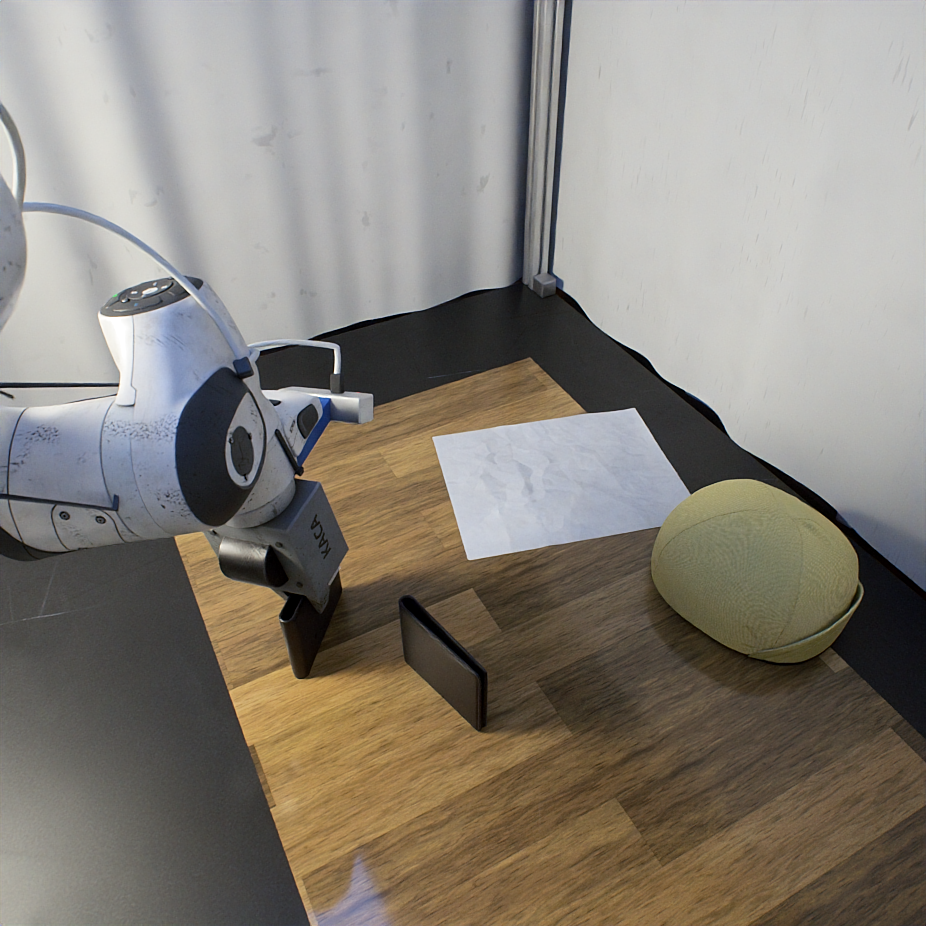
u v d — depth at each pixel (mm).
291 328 1194
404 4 991
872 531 891
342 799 687
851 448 890
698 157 936
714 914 617
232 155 1009
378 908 623
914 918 614
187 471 477
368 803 684
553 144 1173
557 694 760
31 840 667
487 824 670
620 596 846
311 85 1005
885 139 730
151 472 475
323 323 1222
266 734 733
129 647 808
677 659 788
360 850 655
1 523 491
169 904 629
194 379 509
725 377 1036
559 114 1167
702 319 1037
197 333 523
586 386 1125
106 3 849
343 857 652
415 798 687
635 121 1014
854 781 694
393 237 1185
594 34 1042
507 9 1056
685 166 966
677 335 1080
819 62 759
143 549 906
